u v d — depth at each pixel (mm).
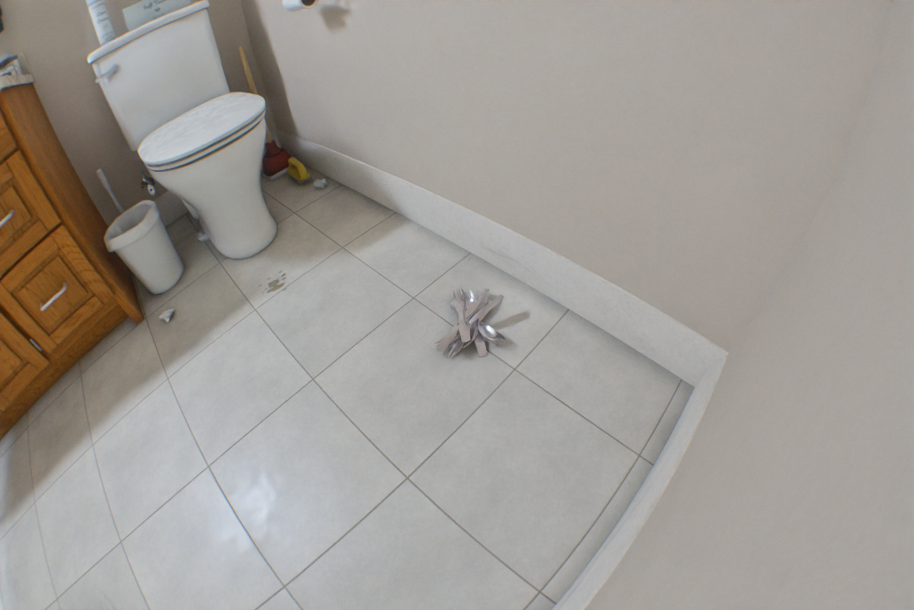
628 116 513
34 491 577
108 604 437
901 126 137
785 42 272
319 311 931
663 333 699
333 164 1290
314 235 1140
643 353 771
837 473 117
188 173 763
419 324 880
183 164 752
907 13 96
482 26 581
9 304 578
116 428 725
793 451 181
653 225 599
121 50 734
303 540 576
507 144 729
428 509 610
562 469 635
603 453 644
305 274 1025
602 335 817
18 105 472
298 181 1365
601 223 682
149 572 504
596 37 462
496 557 545
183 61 916
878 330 133
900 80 133
